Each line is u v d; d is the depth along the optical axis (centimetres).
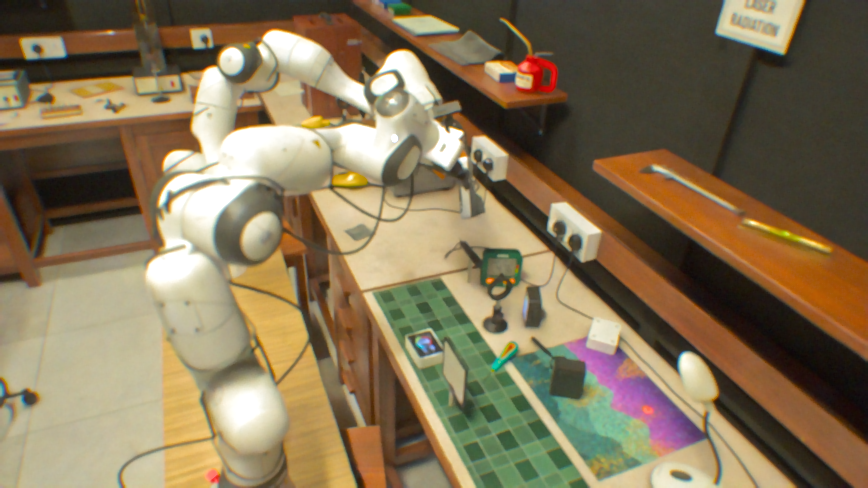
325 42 258.0
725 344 121.4
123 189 353.4
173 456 127.3
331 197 213.4
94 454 217.2
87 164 330.7
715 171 123.9
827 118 101.6
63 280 304.3
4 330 271.2
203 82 160.3
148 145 283.7
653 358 148.4
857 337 81.3
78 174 338.9
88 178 342.2
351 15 348.2
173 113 277.8
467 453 122.1
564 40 166.1
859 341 81.0
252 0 326.2
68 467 212.2
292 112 283.8
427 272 176.2
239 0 323.6
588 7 154.0
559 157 179.5
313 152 90.7
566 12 162.9
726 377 131.1
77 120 265.6
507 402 134.2
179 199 81.1
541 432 127.4
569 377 132.4
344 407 240.2
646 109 141.4
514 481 117.0
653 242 148.0
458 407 132.4
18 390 241.5
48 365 253.8
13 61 298.1
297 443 131.3
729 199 114.8
